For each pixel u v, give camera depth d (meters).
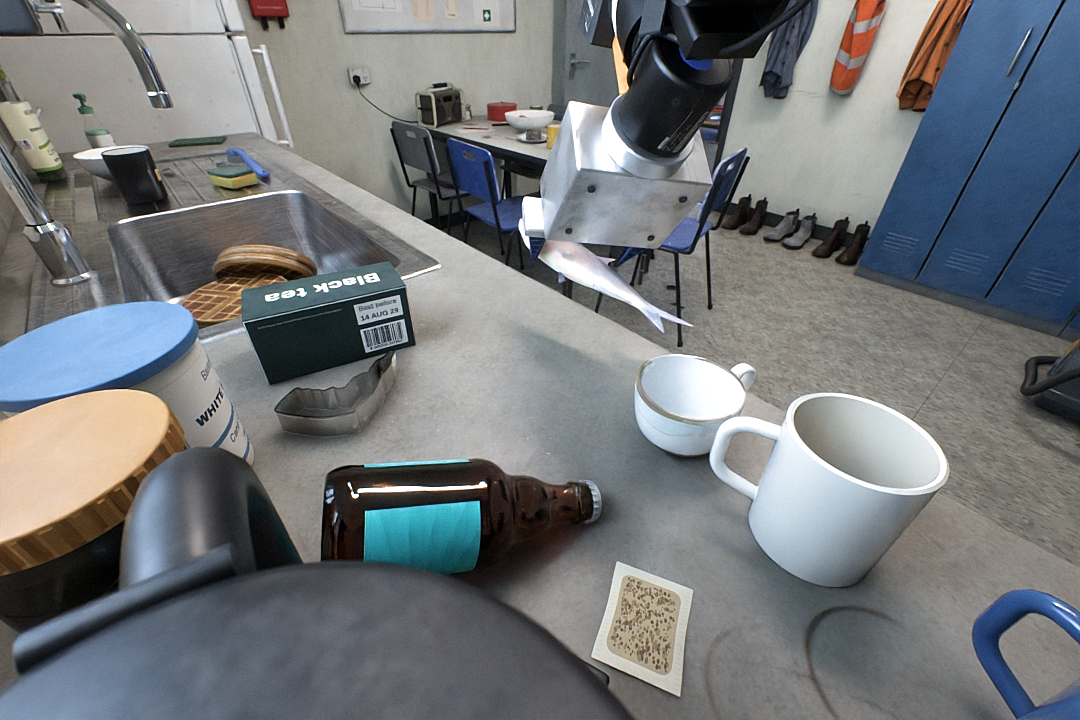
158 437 0.194
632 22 0.292
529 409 0.432
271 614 0.068
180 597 0.073
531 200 0.416
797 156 3.123
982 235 2.236
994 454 1.583
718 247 3.106
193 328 0.309
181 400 0.300
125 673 0.061
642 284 2.658
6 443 0.192
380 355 0.505
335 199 0.965
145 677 0.060
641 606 0.279
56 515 0.163
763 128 3.222
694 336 2.203
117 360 0.275
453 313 0.580
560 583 0.295
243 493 0.115
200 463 0.112
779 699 0.244
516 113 2.664
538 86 3.418
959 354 2.071
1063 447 1.608
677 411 0.415
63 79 1.354
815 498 0.262
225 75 1.585
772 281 2.681
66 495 0.170
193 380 0.308
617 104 0.327
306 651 0.063
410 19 2.654
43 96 1.343
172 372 0.291
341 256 0.951
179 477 0.105
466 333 0.541
